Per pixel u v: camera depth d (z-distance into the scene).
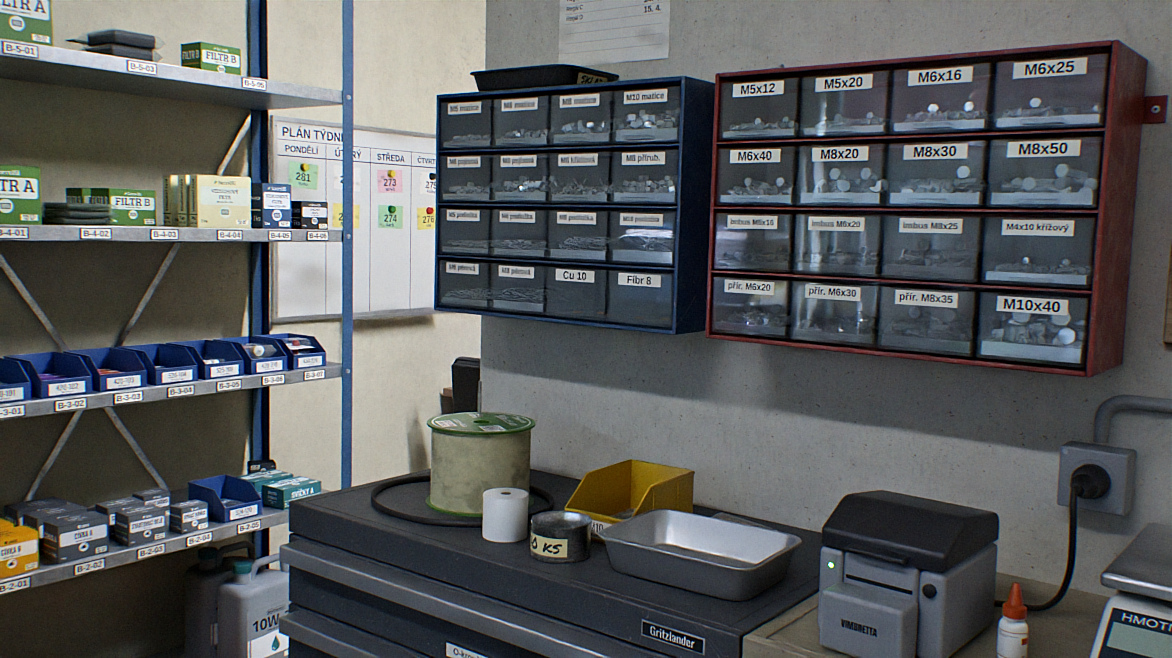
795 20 1.419
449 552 1.324
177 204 2.524
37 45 2.114
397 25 3.370
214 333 2.935
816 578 1.249
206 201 2.448
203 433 2.934
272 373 2.613
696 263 1.417
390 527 1.408
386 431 3.470
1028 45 1.240
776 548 1.274
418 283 3.512
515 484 1.496
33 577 2.193
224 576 2.759
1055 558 1.256
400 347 3.489
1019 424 1.272
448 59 3.558
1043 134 1.112
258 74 2.965
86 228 2.216
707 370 1.537
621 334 1.630
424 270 3.529
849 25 1.373
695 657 1.103
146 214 2.454
